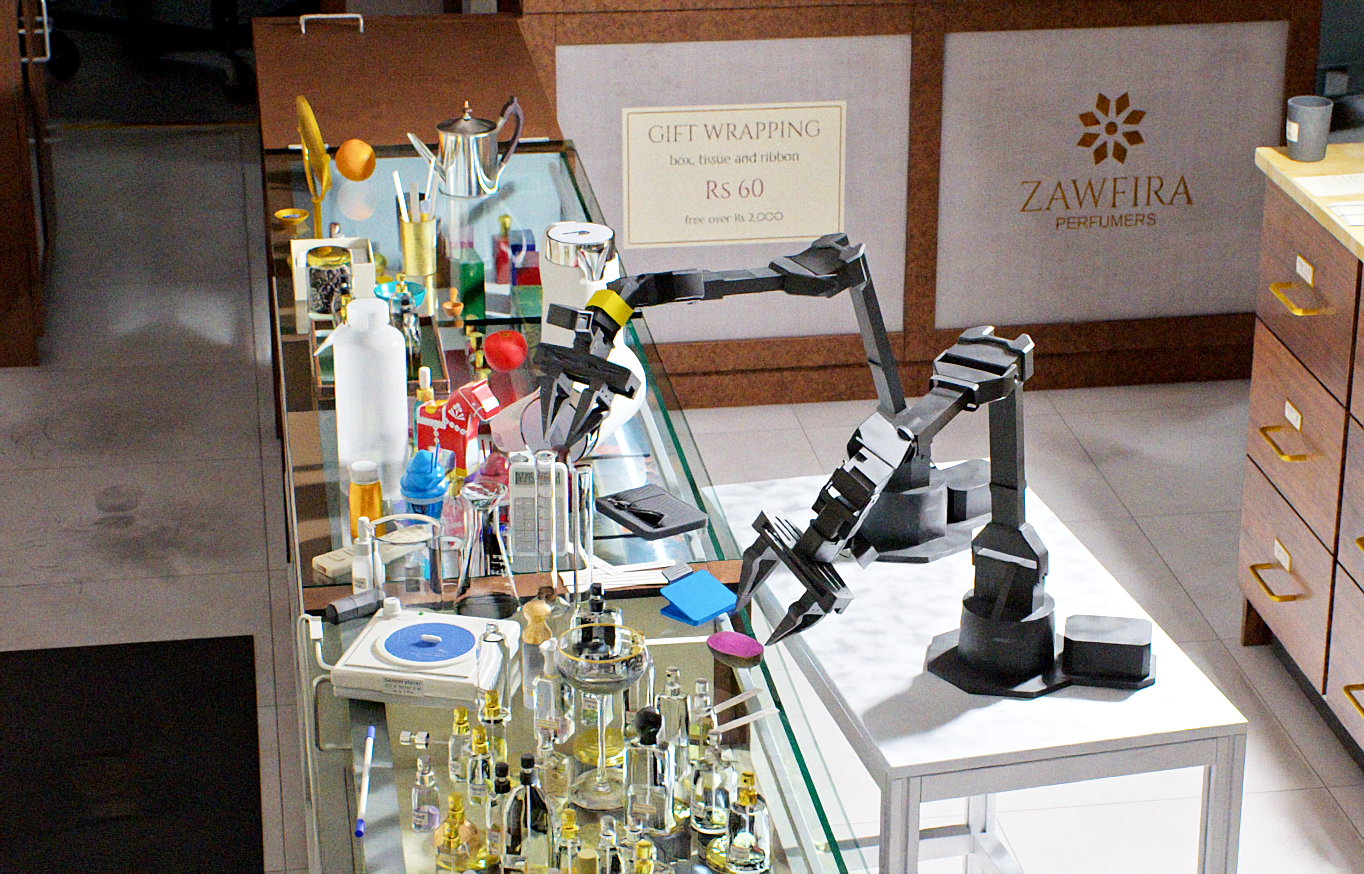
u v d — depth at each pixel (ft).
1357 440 16.900
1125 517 21.139
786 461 21.968
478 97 19.552
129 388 23.040
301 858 16.620
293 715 18.170
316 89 19.630
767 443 22.280
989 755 12.452
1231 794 12.880
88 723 18.007
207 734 17.901
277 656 18.895
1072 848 16.865
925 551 14.237
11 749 17.697
